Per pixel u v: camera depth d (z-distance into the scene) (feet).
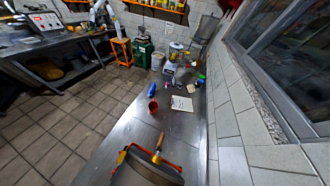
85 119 4.119
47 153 3.055
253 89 1.160
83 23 5.134
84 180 1.174
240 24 2.602
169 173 0.766
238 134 1.052
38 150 3.059
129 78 6.635
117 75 6.656
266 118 0.832
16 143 3.056
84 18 5.665
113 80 6.222
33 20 3.197
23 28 3.610
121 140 1.595
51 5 4.114
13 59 2.821
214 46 3.669
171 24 5.547
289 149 0.596
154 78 2.999
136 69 7.573
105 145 1.501
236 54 2.031
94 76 6.199
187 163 1.509
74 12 5.064
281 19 1.215
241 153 0.924
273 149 0.684
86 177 1.198
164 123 1.954
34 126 3.544
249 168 0.795
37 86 4.766
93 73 6.394
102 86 5.685
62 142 3.364
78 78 5.827
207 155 1.412
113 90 5.603
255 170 0.741
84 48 6.414
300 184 0.487
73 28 4.881
